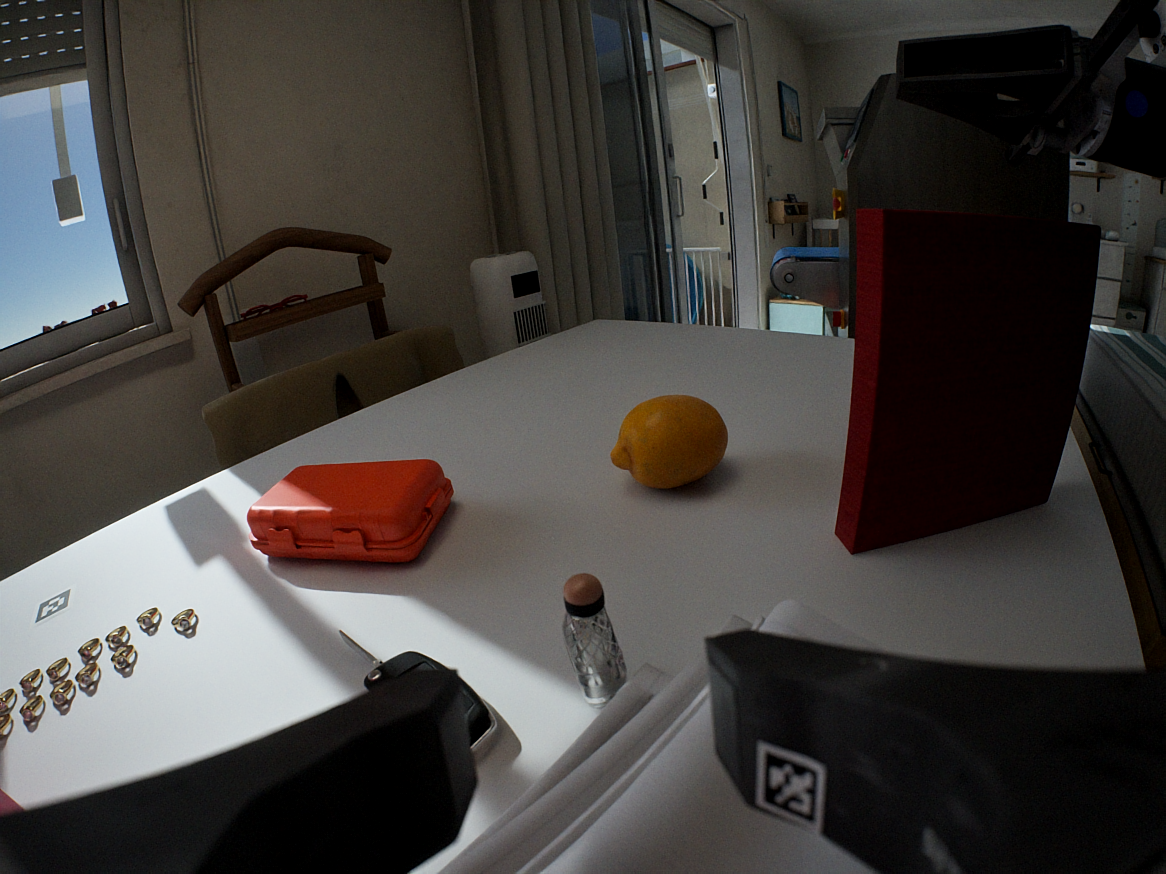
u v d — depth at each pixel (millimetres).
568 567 322
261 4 737
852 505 283
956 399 248
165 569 352
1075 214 2386
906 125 892
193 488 509
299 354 1036
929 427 254
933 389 245
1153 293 2014
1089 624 185
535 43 1132
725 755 76
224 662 253
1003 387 246
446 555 348
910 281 220
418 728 64
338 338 1104
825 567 283
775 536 320
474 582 317
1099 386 1128
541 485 428
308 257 1003
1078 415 1327
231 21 706
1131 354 1026
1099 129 130
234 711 218
